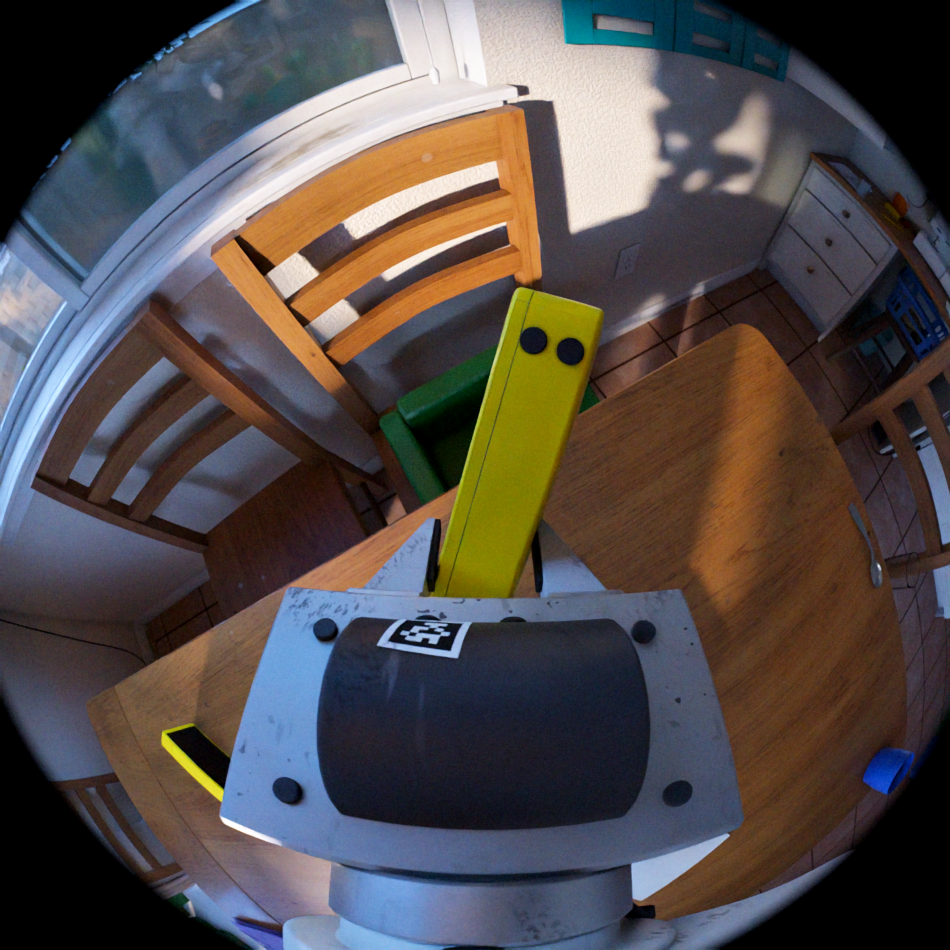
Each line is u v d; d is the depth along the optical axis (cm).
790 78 26.7
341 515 75.0
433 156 37.2
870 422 48.9
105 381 34.9
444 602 9.4
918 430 76.3
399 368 86.4
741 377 42.7
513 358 11.8
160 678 41.0
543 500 12.5
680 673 7.4
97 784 38.7
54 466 34.3
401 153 35.2
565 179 56.5
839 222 70.3
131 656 102.8
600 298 101.4
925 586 83.5
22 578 45.4
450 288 58.8
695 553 38.6
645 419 42.8
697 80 35.6
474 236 61.7
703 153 57.6
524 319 11.5
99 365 32.2
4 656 30.7
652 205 71.6
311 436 90.2
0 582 36.2
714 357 43.7
